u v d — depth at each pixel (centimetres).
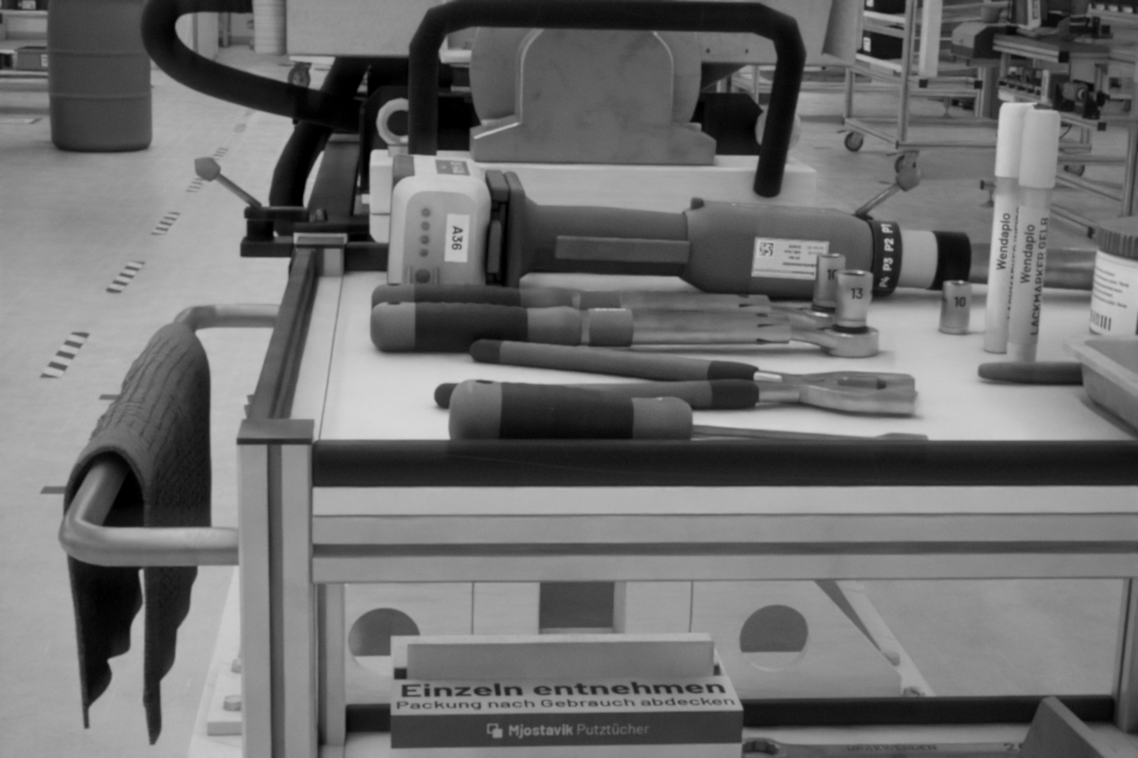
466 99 207.8
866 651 196.3
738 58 214.6
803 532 77.4
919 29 1089.5
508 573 76.7
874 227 116.0
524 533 76.3
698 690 116.4
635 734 113.4
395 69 263.9
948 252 116.3
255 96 218.7
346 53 210.4
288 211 211.4
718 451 76.2
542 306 104.4
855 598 232.3
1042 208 96.9
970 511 77.9
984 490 77.7
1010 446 77.5
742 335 100.5
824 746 128.3
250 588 75.8
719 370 92.6
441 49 207.1
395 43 210.6
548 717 112.6
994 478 77.6
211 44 1458.9
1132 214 649.2
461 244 108.9
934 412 89.7
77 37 855.8
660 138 181.9
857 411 89.5
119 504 102.2
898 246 115.5
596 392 79.1
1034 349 98.9
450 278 109.4
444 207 108.3
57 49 861.4
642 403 79.1
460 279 109.5
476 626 191.6
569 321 99.2
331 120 224.4
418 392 90.9
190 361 108.2
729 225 113.8
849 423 87.2
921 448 77.1
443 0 209.5
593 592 231.3
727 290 115.1
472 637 124.1
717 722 113.7
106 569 97.1
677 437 78.6
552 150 181.2
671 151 182.3
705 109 207.7
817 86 1091.9
